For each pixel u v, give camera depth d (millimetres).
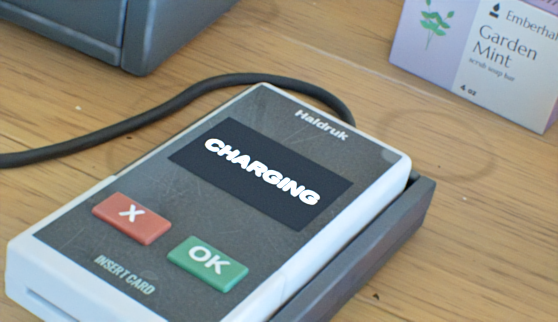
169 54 514
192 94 495
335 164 412
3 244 400
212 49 540
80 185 435
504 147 517
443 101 543
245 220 375
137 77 507
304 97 520
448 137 515
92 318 337
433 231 454
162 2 483
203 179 389
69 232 353
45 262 341
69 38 505
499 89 533
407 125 517
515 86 528
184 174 390
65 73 499
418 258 438
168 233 362
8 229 407
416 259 437
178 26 511
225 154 404
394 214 415
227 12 574
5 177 431
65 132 462
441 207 469
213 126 417
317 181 401
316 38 569
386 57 566
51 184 433
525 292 433
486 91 538
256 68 533
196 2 519
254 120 426
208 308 337
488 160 505
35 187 429
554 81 515
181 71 518
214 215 374
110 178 381
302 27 576
